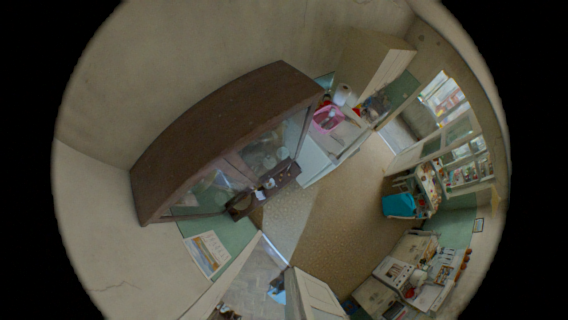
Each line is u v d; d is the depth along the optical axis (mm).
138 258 205
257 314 1515
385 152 2428
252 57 429
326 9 302
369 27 478
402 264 1254
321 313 807
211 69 367
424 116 2036
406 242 1597
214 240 772
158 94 285
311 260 1878
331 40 530
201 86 400
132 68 138
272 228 2038
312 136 906
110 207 188
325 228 2032
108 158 224
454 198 1088
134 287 110
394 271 1240
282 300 1308
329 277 1767
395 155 2414
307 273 1807
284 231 2026
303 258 1891
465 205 771
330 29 442
